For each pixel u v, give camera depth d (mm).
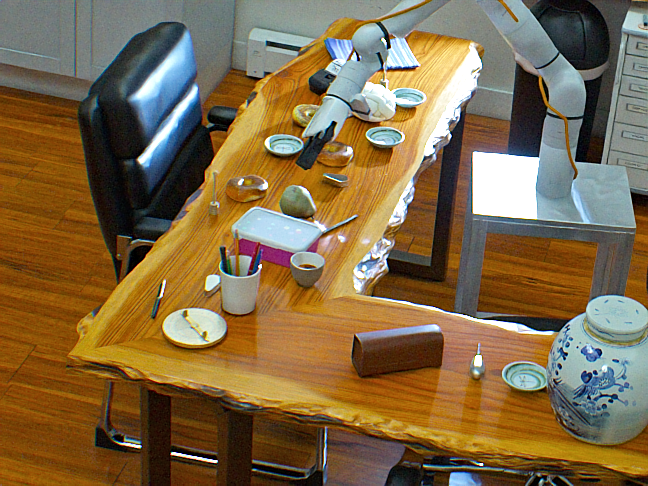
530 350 3358
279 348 3234
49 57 5491
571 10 5360
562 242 5260
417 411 3119
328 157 3915
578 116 4090
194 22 5484
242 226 3515
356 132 4100
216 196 3723
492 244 5187
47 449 3974
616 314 3063
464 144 5765
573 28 5343
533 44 4007
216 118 4253
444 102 4321
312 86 4255
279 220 3560
